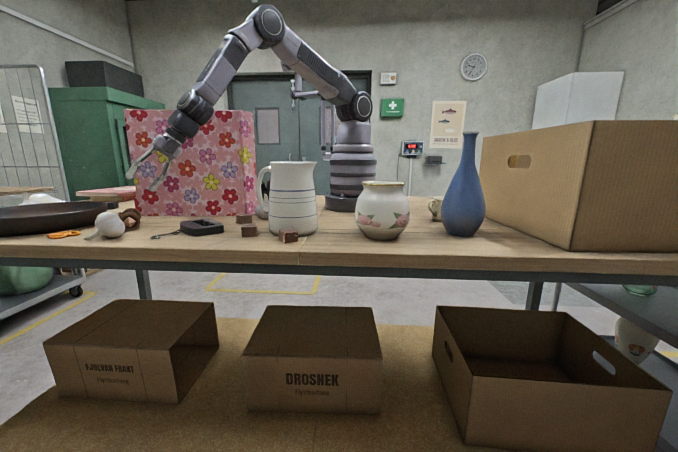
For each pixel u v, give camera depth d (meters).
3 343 1.649
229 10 3.527
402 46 3.480
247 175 0.843
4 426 0.875
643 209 0.508
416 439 0.837
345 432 0.858
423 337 1.318
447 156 3.723
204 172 0.833
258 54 3.614
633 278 0.547
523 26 3.345
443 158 3.732
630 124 0.478
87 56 3.085
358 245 0.570
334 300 2.164
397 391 1.011
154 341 0.929
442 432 0.859
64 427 0.873
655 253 0.525
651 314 1.054
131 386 0.947
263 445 0.819
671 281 0.543
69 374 0.952
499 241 0.600
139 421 0.893
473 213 0.603
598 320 1.901
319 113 3.899
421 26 3.419
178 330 0.990
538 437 0.787
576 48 3.356
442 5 3.356
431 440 0.834
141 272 1.436
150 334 0.965
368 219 0.587
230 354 1.201
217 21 3.564
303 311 1.114
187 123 0.622
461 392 0.845
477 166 3.724
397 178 3.830
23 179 2.501
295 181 0.605
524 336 1.129
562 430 0.774
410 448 0.811
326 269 0.587
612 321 1.890
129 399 0.962
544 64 3.415
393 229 0.584
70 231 0.652
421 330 1.372
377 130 3.714
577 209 0.514
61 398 0.978
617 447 0.769
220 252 0.547
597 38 3.130
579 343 1.020
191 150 0.818
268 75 3.791
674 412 1.038
